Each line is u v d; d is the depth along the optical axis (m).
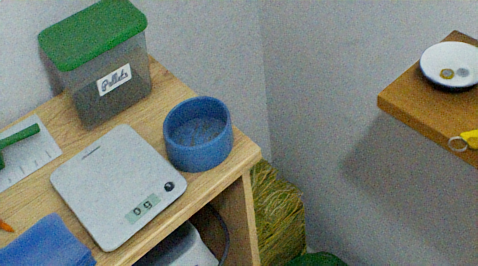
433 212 1.302
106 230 0.911
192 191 0.971
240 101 1.633
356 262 1.649
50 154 1.086
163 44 1.383
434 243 1.341
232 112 1.627
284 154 1.743
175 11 1.372
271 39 1.558
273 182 1.686
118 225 0.915
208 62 1.499
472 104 0.915
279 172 1.813
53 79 1.224
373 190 1.450
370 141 1.383
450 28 1.068
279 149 1.756
